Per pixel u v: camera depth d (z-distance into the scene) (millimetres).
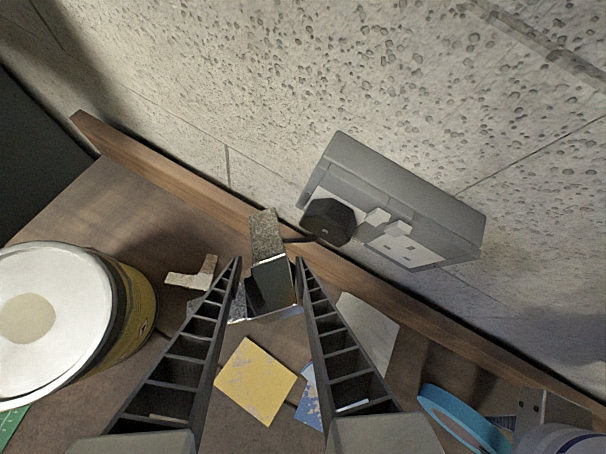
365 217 211
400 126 182
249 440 382
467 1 116
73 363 248
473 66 133
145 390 78
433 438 66
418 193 202
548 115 135
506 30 117
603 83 118
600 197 159
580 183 157
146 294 367
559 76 120
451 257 210
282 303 140
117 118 401
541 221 194
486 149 167
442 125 167
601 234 180
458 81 141
